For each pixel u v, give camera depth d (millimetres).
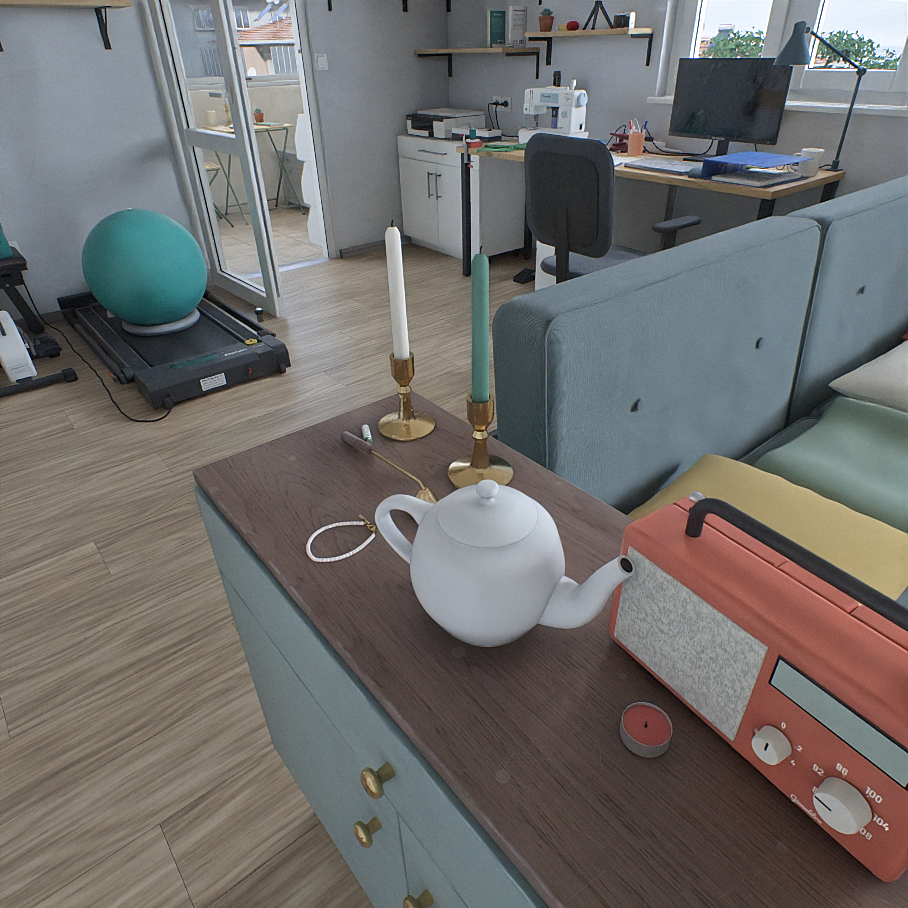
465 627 522
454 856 512
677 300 1109
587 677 539
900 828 372
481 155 3419
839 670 381
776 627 410
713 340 1240
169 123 3397
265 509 745
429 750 486
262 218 3120
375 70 3966
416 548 544
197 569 1762
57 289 3356
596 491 1141
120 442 2345
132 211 2836
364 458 833
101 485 2114
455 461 814
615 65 3341
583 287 1033
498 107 4049
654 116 3277
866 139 2606
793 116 2782
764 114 2702
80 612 1634
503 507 528
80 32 2987
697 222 2319
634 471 1208
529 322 954
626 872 412
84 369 2894
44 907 1070
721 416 1375
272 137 5593
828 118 2683
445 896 581
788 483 1136
